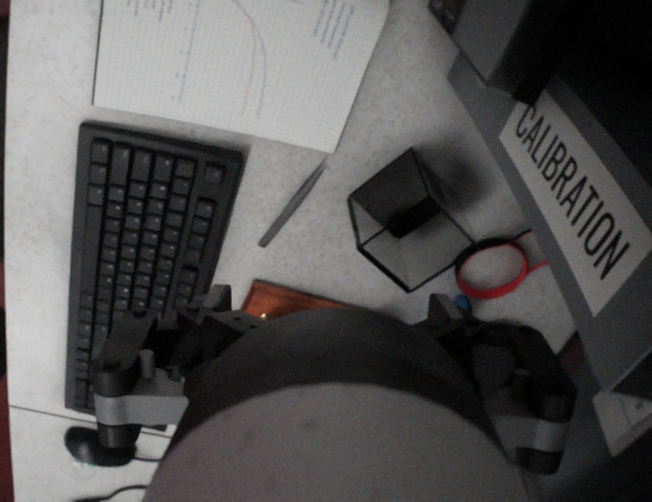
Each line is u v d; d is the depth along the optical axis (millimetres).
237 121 484
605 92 295
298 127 482
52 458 976
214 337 193
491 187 508
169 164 508
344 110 464
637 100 310
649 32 364
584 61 334
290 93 459
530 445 146
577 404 623
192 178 516
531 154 310
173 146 501
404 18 404
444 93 447
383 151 498
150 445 911
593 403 592
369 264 599
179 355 217
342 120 472
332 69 438
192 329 207
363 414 82
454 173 504
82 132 504
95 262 609
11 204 584
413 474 69
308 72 443
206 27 423
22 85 483
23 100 494
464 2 333
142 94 473
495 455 84
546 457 144
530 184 310
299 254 600
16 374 805
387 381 93
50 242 619
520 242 551
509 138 336
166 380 178
